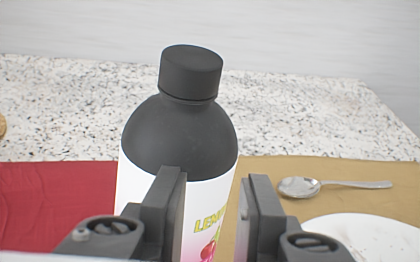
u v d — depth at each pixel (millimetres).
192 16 649
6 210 369
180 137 186
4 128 473
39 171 397
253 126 568
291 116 606
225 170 197
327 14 684
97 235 81
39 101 538
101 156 469
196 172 188
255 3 655
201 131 188
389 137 600
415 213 469
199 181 191
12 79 570
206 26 661
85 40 640
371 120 633
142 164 190
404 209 472
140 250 84
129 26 641
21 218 368
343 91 699
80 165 418
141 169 191
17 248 348
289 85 686
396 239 411
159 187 106
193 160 187
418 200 488
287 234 89
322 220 408
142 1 625
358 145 570
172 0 632
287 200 454
